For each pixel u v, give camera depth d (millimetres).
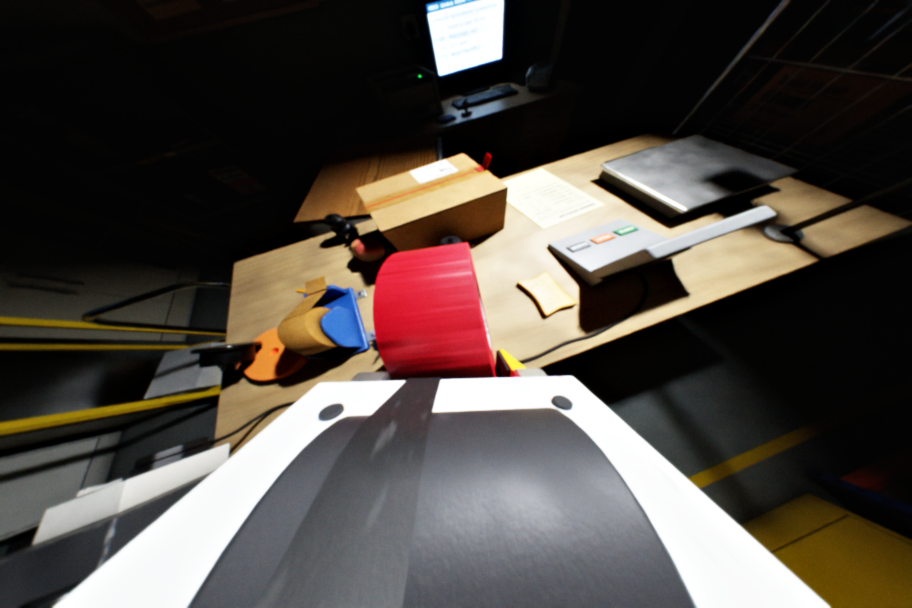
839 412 876
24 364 870
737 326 1089
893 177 1389
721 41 1677
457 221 430
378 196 426
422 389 55
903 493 678
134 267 1381
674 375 1011
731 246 432
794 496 774
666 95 2054
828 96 514
